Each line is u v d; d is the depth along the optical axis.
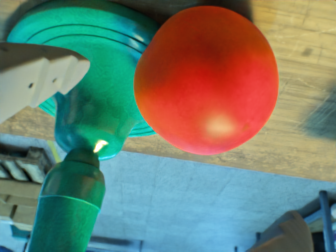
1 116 0.066
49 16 0.125
